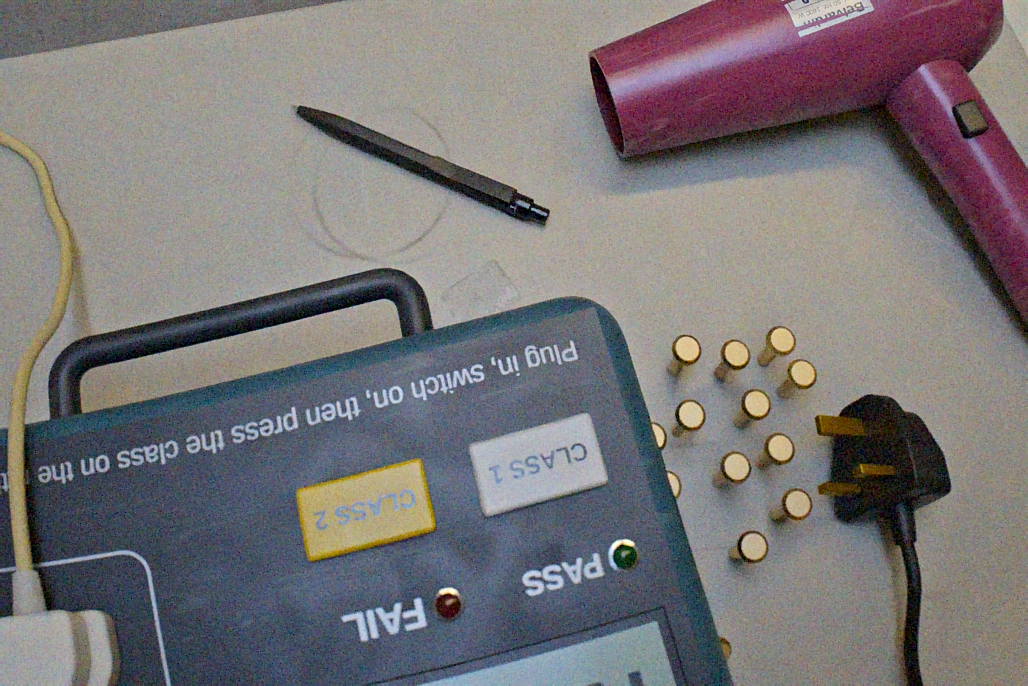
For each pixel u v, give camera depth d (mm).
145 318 463
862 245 493
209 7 1612
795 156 517
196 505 339
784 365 461
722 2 495
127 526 334
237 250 482
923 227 499
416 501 339
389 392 362
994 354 465
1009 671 389
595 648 318
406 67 538
